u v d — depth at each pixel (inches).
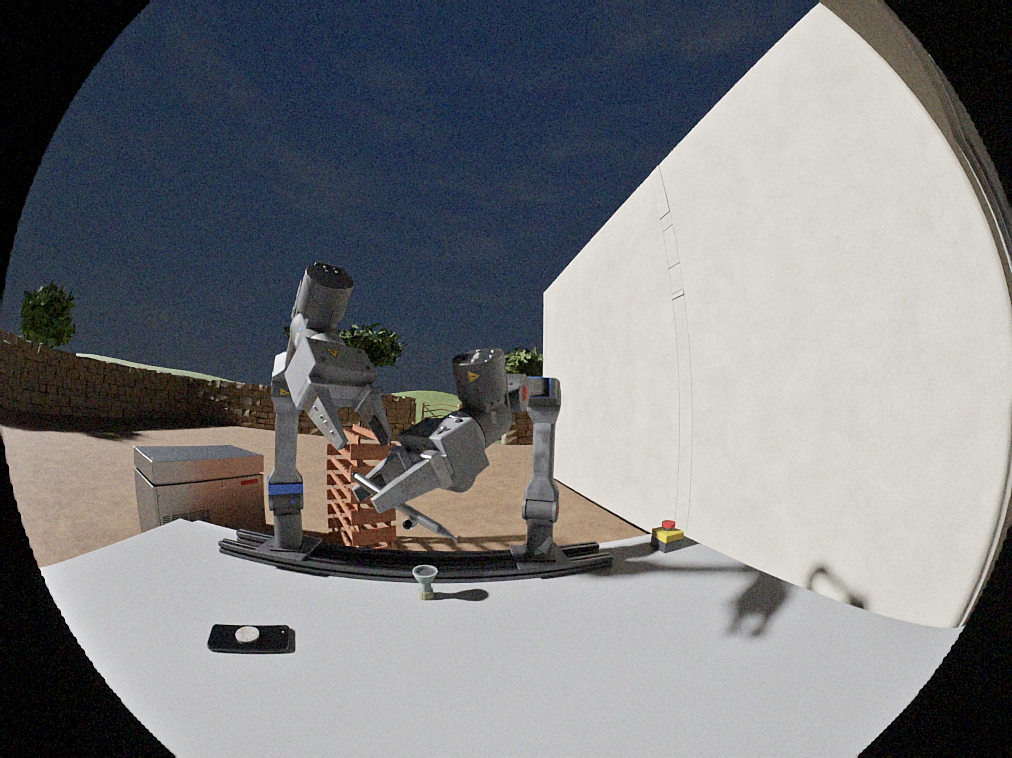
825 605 11.61
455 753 6.50
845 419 38.41
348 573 20.28
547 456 26.90
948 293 17.52
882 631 5.91
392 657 12.35
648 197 105.15
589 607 18.76
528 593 21.05
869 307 33.90
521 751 6.84
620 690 10.29
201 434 201.00
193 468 49.59
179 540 16.10
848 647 6.79
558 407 27.07
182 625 7.75
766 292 58.44
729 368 69.93
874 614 7.79
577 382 167.45
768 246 56.72
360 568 20.57
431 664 12.34
